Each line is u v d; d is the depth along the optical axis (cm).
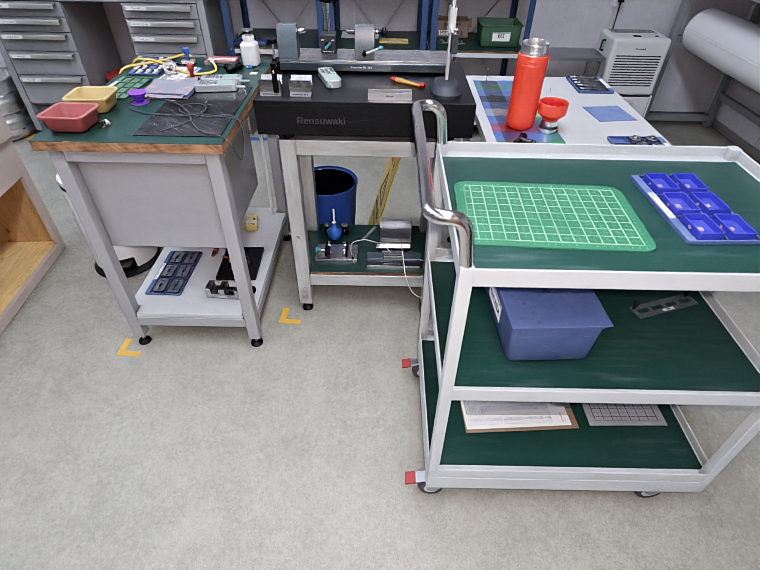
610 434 132.1
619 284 79.9
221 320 168.6
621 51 296.1
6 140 186.1
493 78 182.6
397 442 148.2
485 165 112.0
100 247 148.2
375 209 220.4
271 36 301.9
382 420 154.1
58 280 204.3
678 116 337.1
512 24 299.1
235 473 139.8
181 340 179.2
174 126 130.6
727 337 115.2
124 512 130.9
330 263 182.8
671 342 113.7
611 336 114.9
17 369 167.7
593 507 133.8
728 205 99.8
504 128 146.1
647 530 129.2
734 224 93.3
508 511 132.6
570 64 330.9
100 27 302.0
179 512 131.1
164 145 123.9
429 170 82.9
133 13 266.8
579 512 132.7
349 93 139.0
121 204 142.9
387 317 190.1
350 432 150.7
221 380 165.3
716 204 98.9
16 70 287.5
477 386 103.0
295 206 160.2
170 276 180.9
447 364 93.7
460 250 76.5
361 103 134.0
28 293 195.8
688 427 131.4
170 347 176.5
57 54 278.7
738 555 124.8
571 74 335.2
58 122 125.1
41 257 209.6
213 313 167.5
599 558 123.8
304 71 153.9
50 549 123.5
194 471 140.1
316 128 138.9
